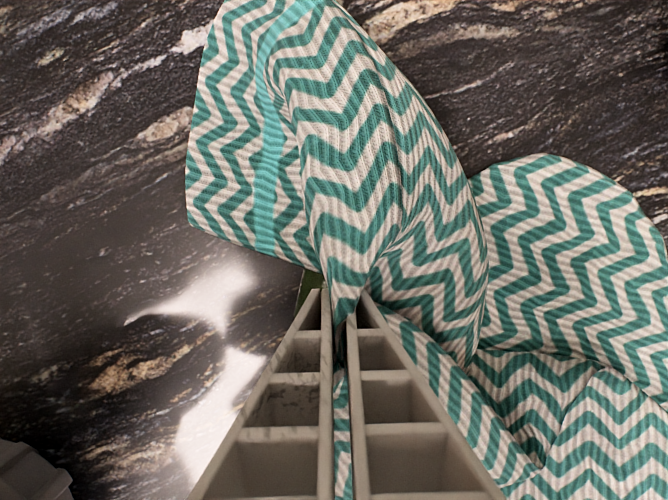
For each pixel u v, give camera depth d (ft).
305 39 0.377
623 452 0.475
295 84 0.363
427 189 0.366
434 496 0.221
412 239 0.381
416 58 0.467
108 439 0.510
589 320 0.482
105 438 0.510
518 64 0.466
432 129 0.379
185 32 0.467
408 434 0.253
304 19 0.386
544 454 0.462
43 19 0.468
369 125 0.342
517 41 0.464
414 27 0.464
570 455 0.481
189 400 0.505
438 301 0.418
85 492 0.517
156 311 0.496
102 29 0.468
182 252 0.489
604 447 0.477
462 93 0.470
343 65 0.357
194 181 0.471
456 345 0.440
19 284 0.495
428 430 0.254
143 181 0.482
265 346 0.498
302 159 0.348
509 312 0.482
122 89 0.473
